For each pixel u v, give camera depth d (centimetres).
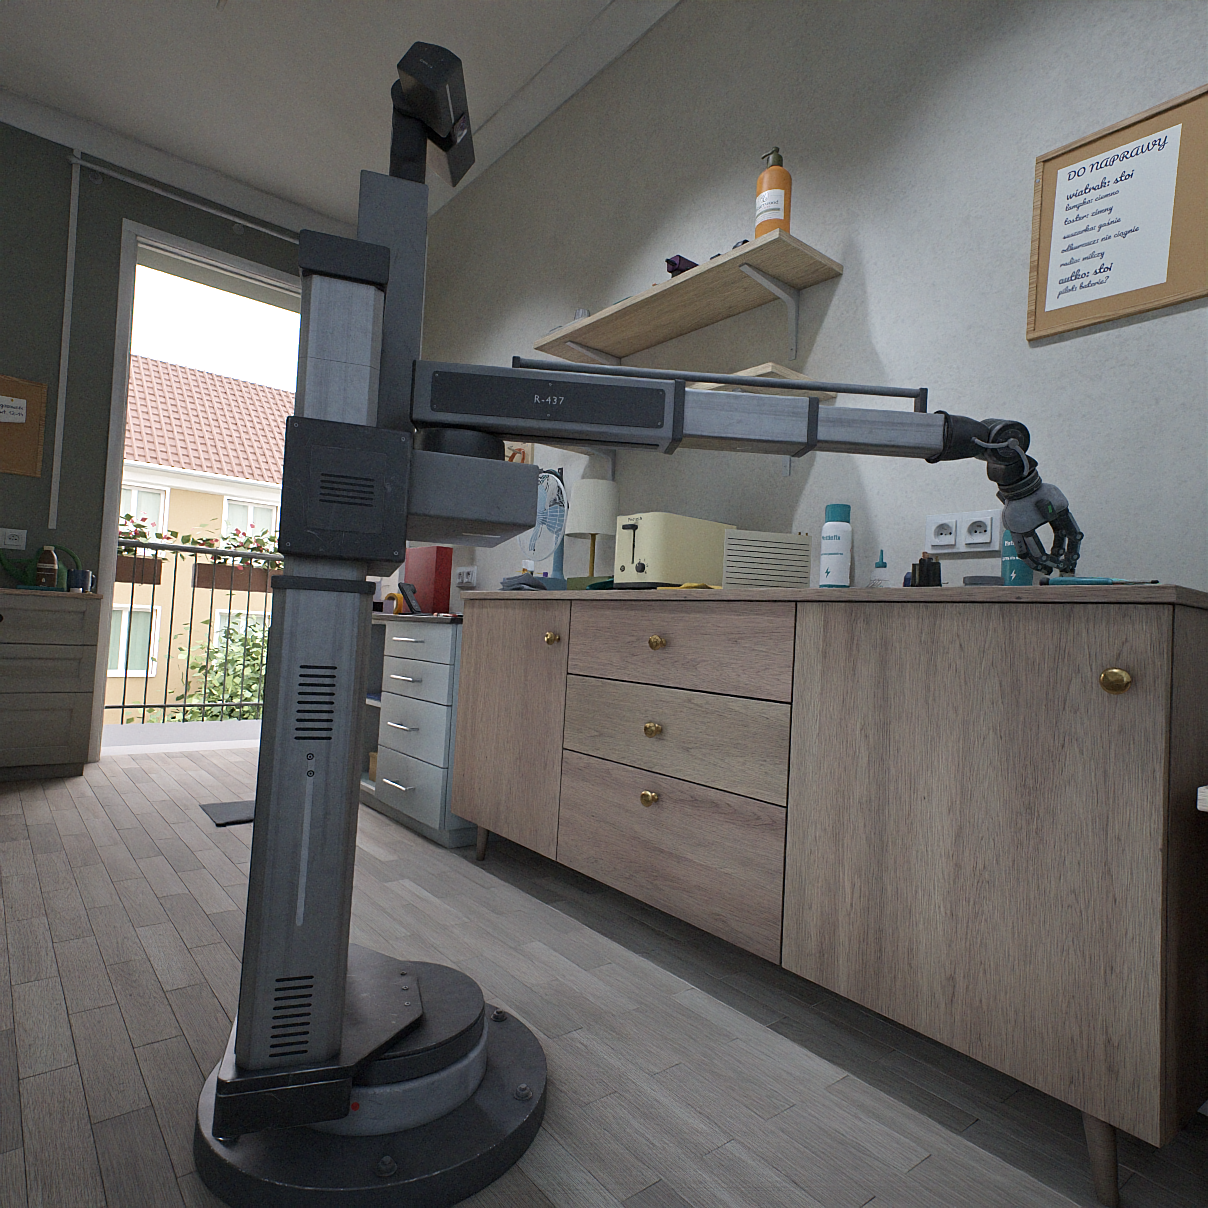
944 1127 115.3
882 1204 98.9
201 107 318.9
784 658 139.0
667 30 244.3
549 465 280.2
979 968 109.6
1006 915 107.2
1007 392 154.9
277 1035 93.8
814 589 133.7
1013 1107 121.6
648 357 241.1
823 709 131.9
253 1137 97.7
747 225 212.3
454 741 238.6
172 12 270.6
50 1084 114.5
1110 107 144.6
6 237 323.2
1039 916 104.0
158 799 282.1
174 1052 123.5
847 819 127.0
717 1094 119.5
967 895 111.4
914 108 175.5
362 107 311.7
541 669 198.7
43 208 330.8
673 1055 129.5
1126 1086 95.7
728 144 220.1
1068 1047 100.7
